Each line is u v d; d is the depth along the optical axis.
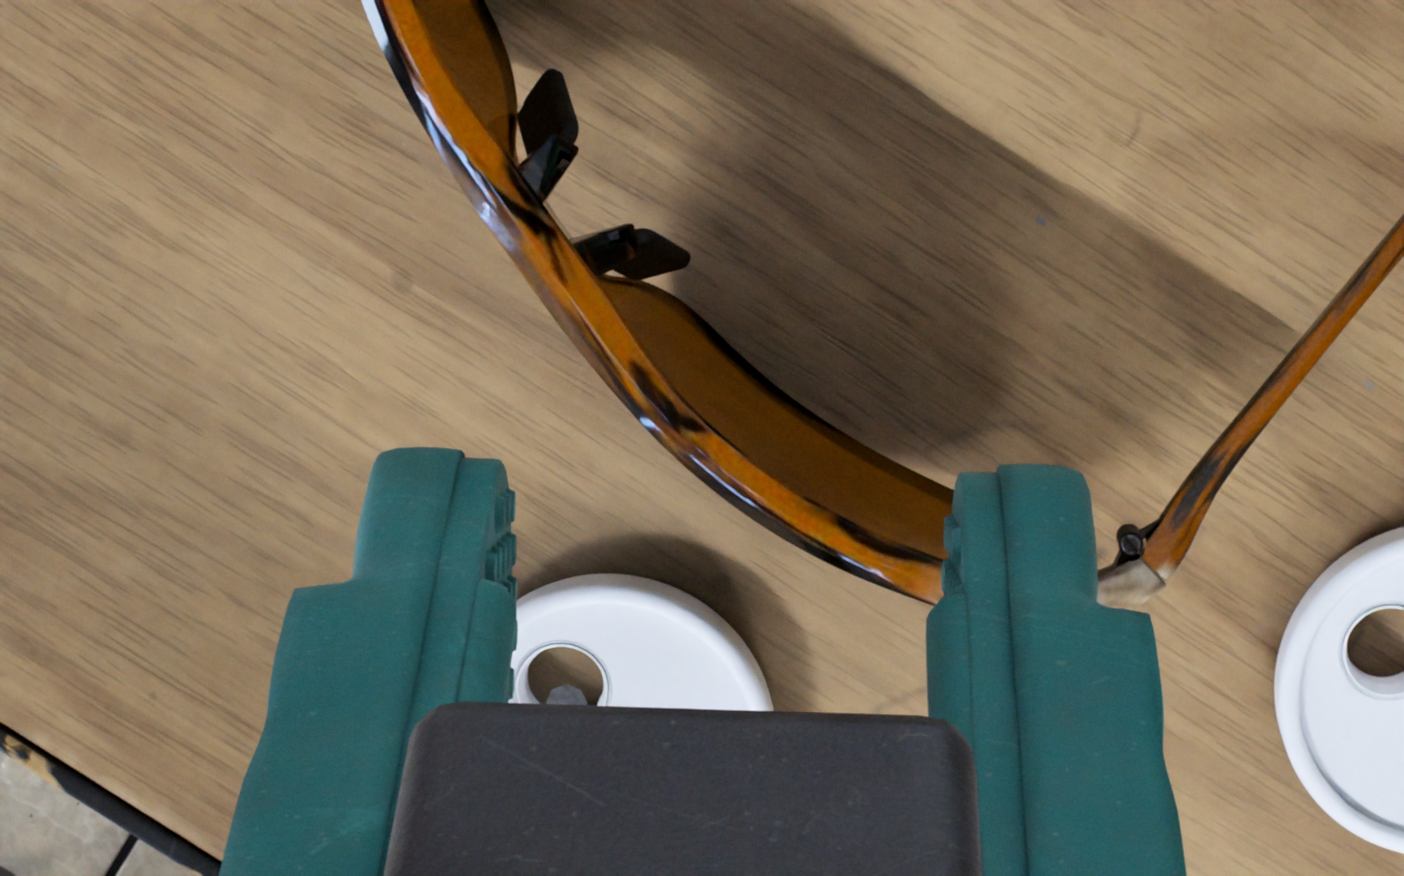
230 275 0.422
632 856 0.185
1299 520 0.420
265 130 0.418
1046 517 0.277
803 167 0.415
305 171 0.419
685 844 0.186
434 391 0.423
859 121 0.413
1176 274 0.415
